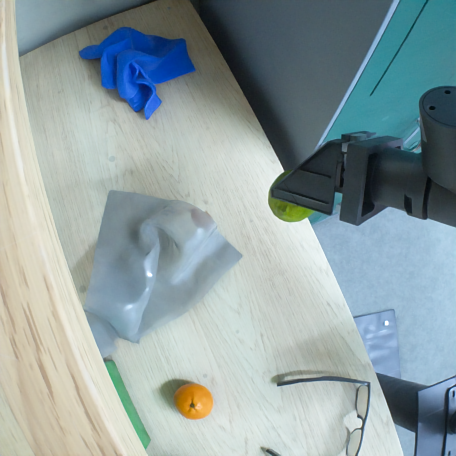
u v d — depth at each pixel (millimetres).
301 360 588
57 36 748
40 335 95
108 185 651
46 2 633
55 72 707
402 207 330
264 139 675
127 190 649
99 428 90
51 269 101
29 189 107
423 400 626
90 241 628
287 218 423
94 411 91
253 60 689
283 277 620
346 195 336
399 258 1543
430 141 255
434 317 1483
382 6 294
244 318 603
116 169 658
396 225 1577
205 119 683
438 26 335
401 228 1574
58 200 643
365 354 591
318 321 604
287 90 606
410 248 1554
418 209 312
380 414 565
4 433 87
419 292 1509
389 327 1462
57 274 104
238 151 669
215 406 569
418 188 304
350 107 493
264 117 774
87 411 91
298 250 630
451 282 1520
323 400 573
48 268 100
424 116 247
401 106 568
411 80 469
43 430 88
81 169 657
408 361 1439
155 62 655
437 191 294
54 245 112
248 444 554
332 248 1549
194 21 739
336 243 1554
